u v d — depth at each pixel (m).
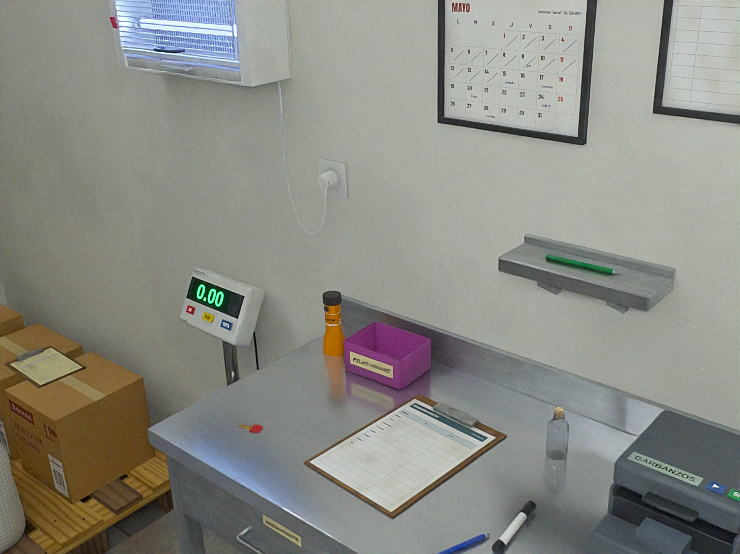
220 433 1.658
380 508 1.427
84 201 2.770
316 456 1.570
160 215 2.495
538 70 1.509
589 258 1.554
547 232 1.615
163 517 2.595
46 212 2.976
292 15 1.877
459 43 1.601
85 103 2.571
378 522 1.400
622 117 1.440
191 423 1.694
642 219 1.476
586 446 1.581
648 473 1.265
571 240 1.586
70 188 2.805
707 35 1.298
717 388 1.485
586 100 1.459
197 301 2.253
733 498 1.198
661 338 1.526
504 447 1.586
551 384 1.703
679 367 1.521
